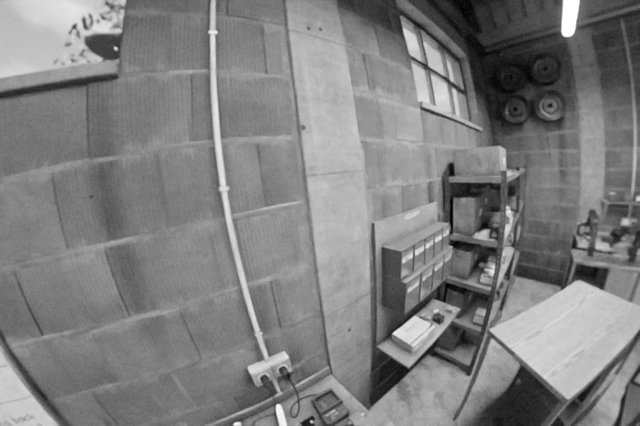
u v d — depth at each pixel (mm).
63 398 312
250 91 635
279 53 670
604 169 1281
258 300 723
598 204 1398
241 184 660
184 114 533
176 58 485
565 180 1740
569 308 699
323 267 846
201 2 481
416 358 965
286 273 779
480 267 1511
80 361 369
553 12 1186
